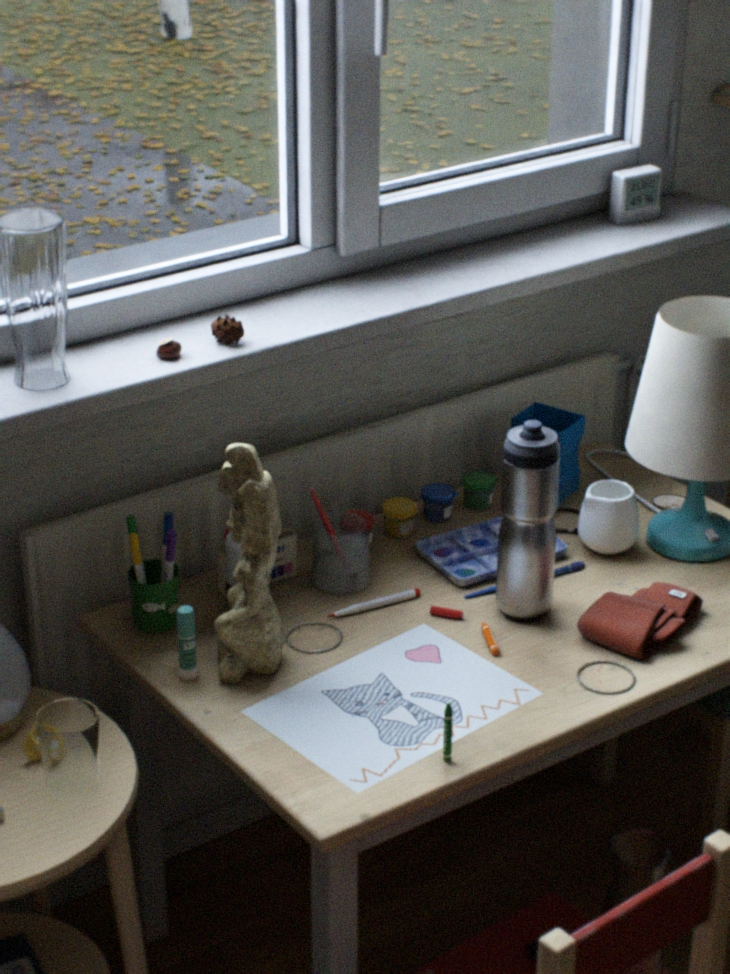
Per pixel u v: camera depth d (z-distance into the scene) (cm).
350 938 209.1
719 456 236.8
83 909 263.0
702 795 287.4
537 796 287.0
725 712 257.2
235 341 231.0
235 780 276.2
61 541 232.5
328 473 254.9
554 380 274.5
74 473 237.3
